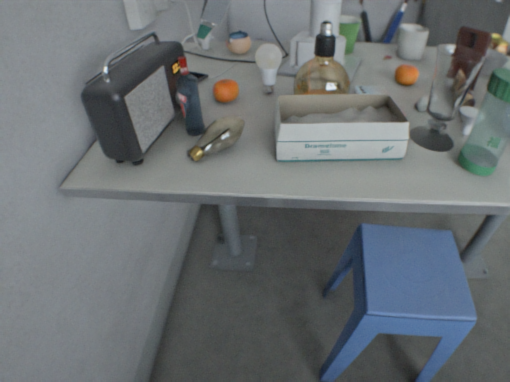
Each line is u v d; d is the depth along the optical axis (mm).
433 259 693
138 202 852
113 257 723
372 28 1850
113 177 525
